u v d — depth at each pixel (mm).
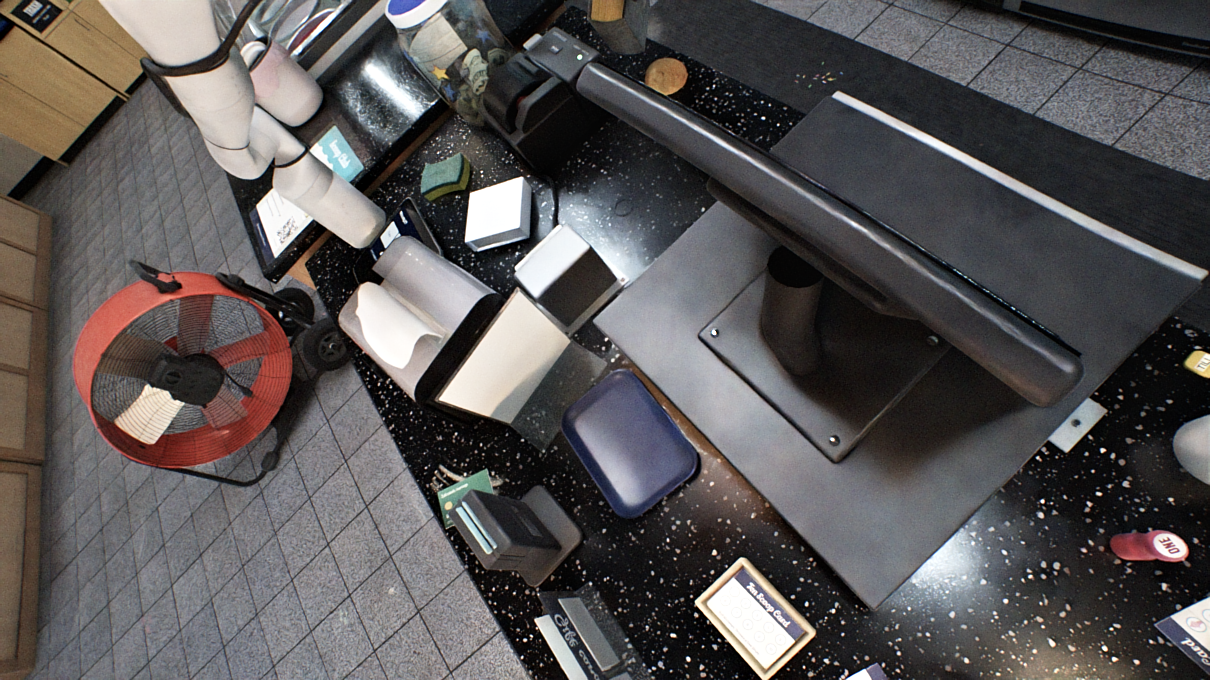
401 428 847
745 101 821
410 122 1099
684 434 668
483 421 791
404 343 681
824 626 529
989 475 435
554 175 920
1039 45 1455
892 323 506
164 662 1916
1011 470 430
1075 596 454
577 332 784
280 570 1849
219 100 609
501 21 1116
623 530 652
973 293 229
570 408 728
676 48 2029
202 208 3189
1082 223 478
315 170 906
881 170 580
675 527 629
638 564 630
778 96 1754
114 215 3851
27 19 4200
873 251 256
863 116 613
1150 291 433
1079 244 470
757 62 1846
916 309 244
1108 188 1244
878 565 446
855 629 516
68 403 3026
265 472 2021
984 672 460
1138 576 442
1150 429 476
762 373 541
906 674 484
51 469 2820
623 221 826
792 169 291
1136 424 482
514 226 865
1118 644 432
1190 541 438
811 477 496
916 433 472
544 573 657
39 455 2883
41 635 2289
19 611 2332
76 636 2187
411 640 1548
